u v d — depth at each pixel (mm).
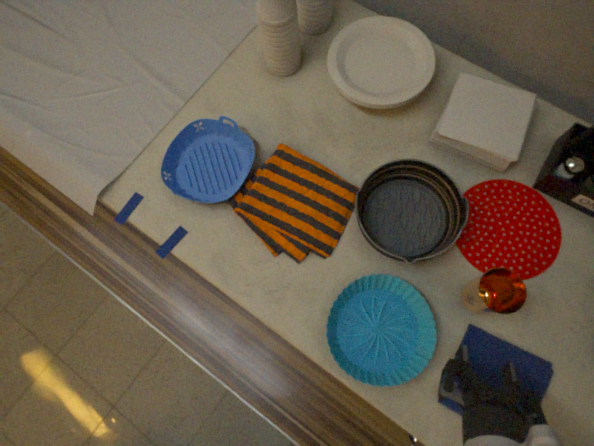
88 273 1100
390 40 854
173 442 1366
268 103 889
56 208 1163
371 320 738
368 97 798
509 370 574
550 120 847
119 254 1114
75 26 973
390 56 842
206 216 815
